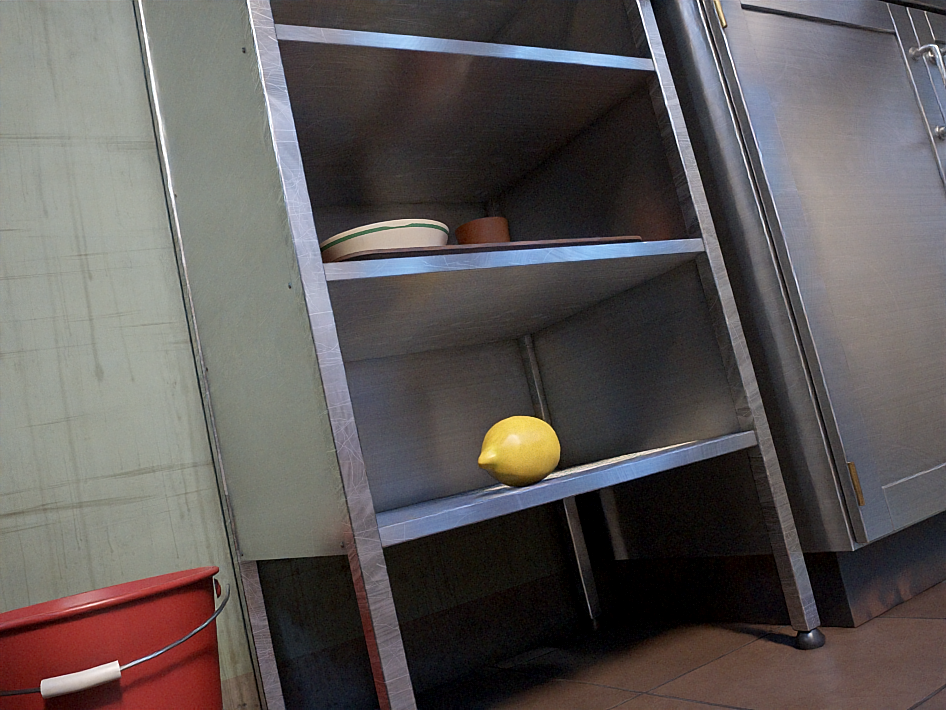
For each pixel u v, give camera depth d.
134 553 1.011
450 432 1.253
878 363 1.011
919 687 0.739
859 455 0.942
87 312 1.048
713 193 1.036
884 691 0.752
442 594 1.205
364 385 1.200
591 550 1.340
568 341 1.264
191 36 0.939
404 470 1.201
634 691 0.936
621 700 0.914
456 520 0.746
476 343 1.306
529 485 0.883
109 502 1.010
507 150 1.180
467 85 0.950
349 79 0.873
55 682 0.674
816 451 0.954
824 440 0.944
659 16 1.073
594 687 0.988
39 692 0.693
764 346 0.999
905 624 0.935
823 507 0.955
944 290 1.129
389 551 1.179
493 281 0.892
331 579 1.128
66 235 1.056
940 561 1.083
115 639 0.718
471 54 0.882
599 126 1.144
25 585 0.944
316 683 1.085
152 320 1.087
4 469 0.960
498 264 0.835
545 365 1.321
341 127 0.983
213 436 1.059
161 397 1.071
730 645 1.028
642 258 0.950
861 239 1.054
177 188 1.077
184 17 0.955
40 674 0.693
